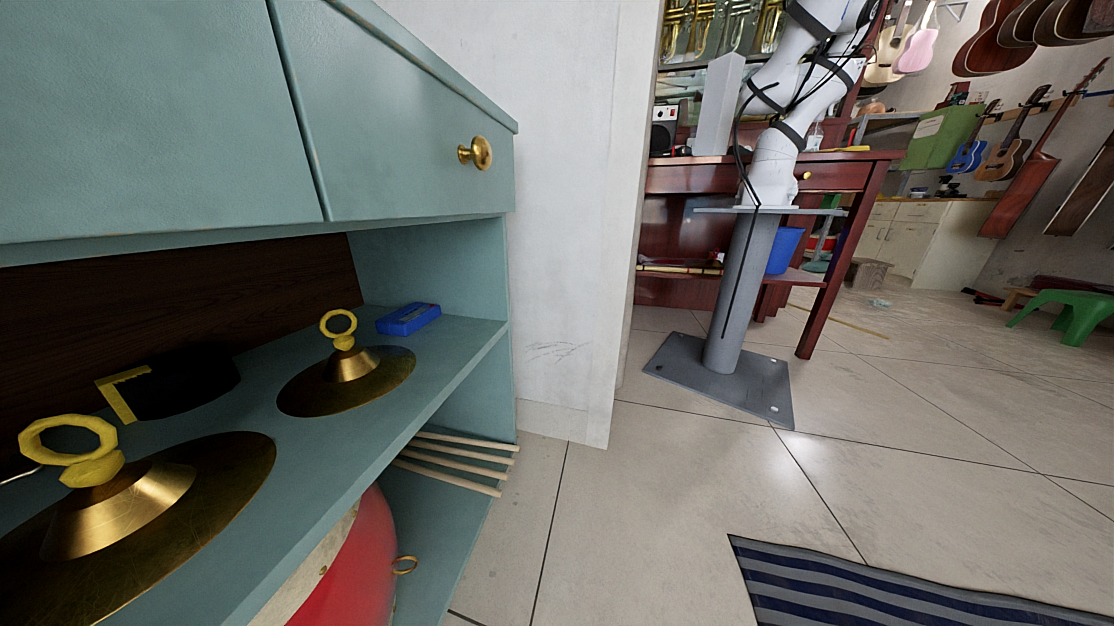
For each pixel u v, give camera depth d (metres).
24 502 0.198
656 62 0.612
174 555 0.166
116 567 0.157
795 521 0.550
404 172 0.213
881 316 1.585
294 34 0.133
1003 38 1.635
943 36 2.347
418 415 0.287
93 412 0.289
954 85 2.146
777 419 0.801
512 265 0.607
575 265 0.567
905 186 2.591
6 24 0.069
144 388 0.268
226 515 0.190
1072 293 1.268
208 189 0.110
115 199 0.089
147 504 0.179
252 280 0.416
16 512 0.191
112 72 0.086
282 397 0.309
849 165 0.891
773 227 0.823
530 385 0.715
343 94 0.160
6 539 0.172
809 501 0.587
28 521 0.183
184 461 0.222
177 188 0.102
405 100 0.206
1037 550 0.493
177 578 0.159
